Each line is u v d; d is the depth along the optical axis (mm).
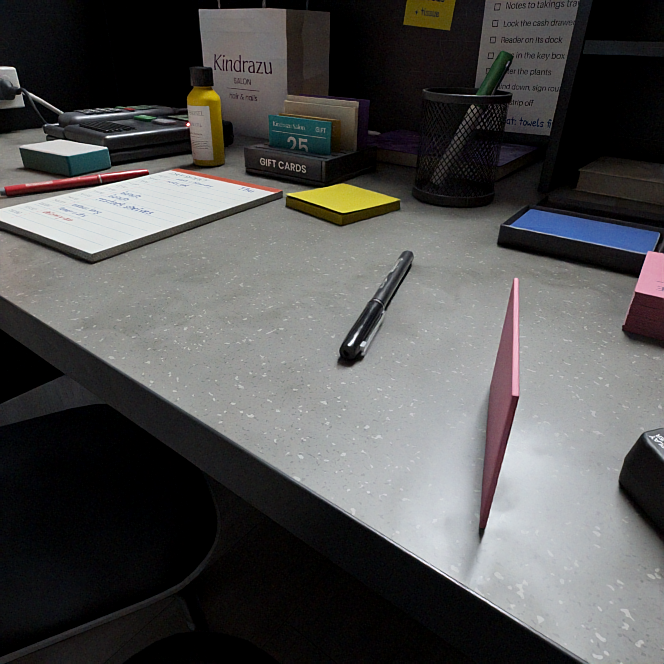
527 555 162
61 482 531
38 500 510
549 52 646
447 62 728
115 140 600
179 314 294
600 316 304
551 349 270
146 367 247
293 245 394
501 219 463
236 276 342
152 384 236
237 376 243
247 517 1077
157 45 944
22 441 586
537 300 320
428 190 498
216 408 222
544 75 659
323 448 202
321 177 540
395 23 752
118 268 349
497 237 420
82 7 825
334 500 179
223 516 1078
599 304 318
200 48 1004
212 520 513
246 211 466
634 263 356
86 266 351
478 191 488
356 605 916
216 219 441
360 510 176
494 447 165
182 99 1020
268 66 733
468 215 471
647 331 282
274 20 699
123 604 440
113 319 288
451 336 279
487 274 354
